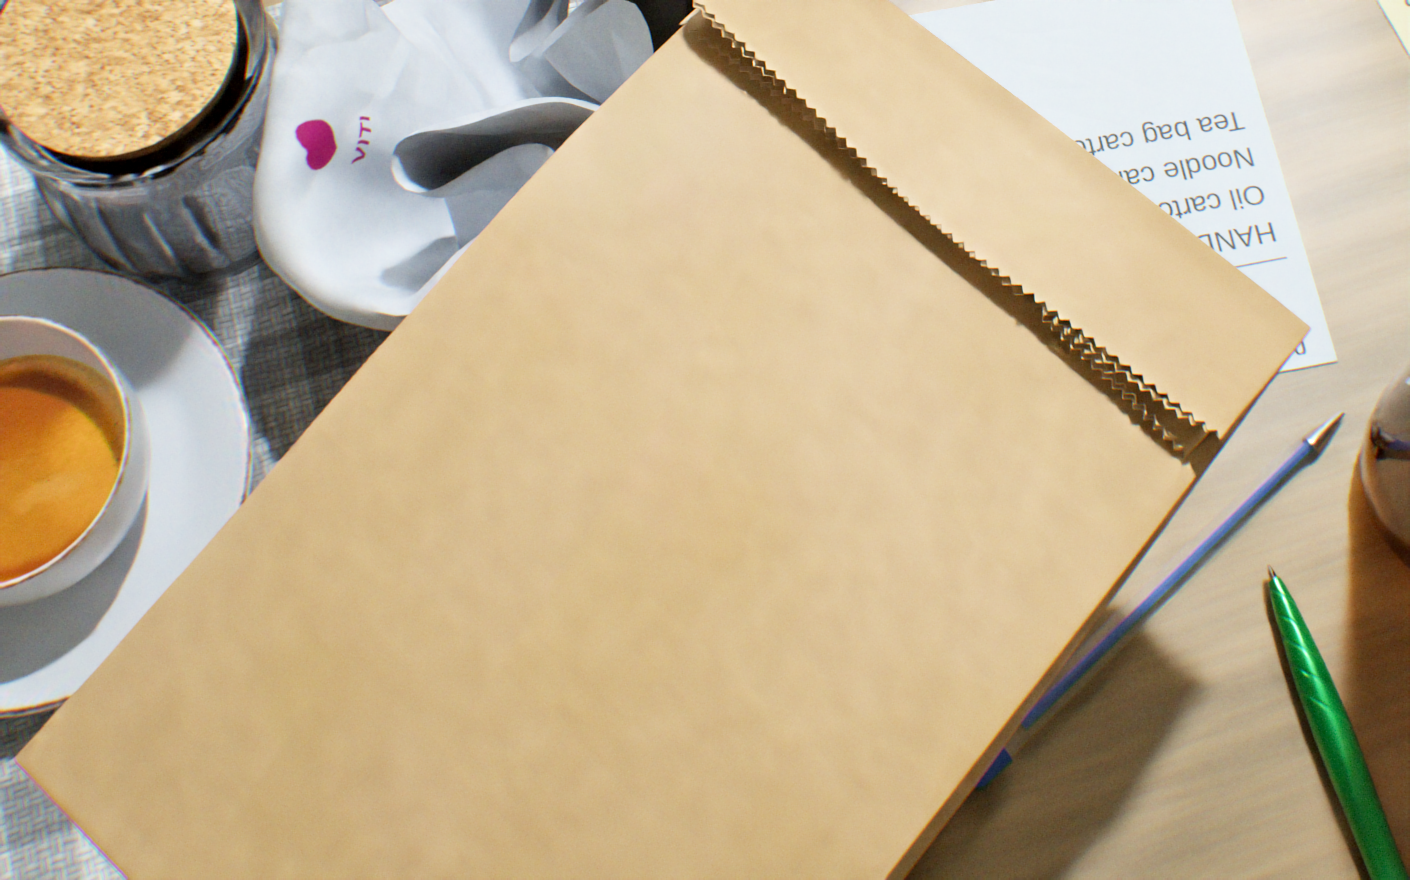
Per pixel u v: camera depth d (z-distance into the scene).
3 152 0.633
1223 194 0.630
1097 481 0.473
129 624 0.563
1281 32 0.654
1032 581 0.463
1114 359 0.478
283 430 0.597
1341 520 0.590
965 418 0.478
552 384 0.484
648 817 0.450
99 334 0.600
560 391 0.483
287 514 0.479
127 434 0.550
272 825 0.457
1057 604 0.461
